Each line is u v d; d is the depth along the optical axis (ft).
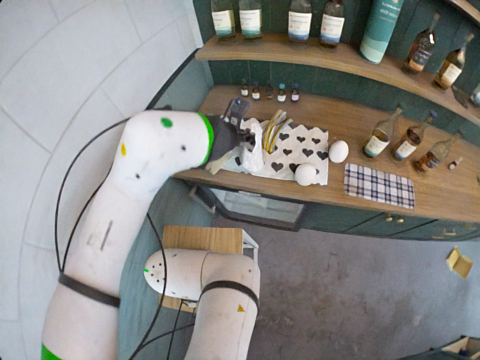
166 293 1.160
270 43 1.831
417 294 3.753
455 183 2.092
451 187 2.064
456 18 0.859
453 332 2.773
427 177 2.151
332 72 2.402
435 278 3.871
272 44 1.816
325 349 3.365
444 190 2.049
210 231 2.113
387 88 2.342
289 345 3.481
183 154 0.810
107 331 0.395
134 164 0.665
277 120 2.374
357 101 2.772
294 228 4.045
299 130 2.489
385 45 1.439
